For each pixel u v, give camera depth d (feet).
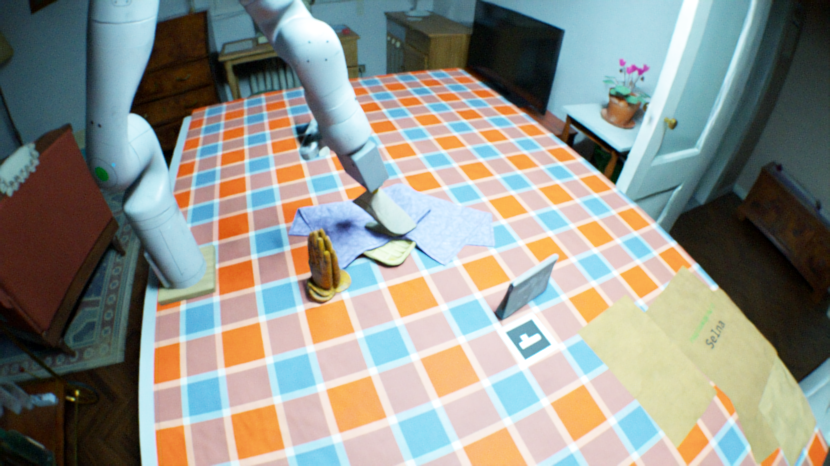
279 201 2.689
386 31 9.248
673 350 1.820
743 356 1.726
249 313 1.954
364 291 2.120
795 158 5.952
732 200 7.796
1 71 4.619
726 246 6.412
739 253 6.260
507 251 2.402
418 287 2.159
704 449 1.346
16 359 3.560
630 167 3.113
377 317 1.993
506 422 1.571
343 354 1.814
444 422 1.572
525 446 1.479
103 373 3.897
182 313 1.906
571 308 2.069
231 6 7.157
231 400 1.568
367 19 8.807
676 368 1.731
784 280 5.645
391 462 1.423
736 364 1.691
